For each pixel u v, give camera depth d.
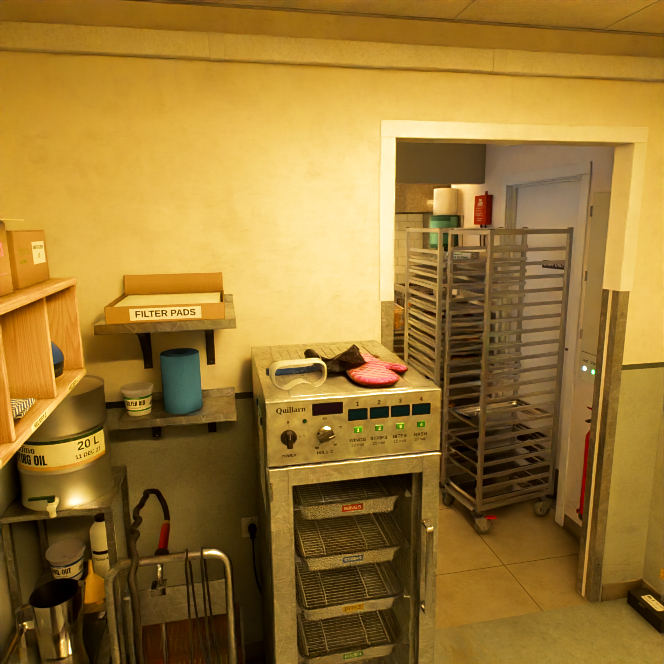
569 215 3.199
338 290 2.004
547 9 1.804
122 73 1.723
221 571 2.125
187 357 1.767
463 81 1.951
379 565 1.773
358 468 1.405
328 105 1.871
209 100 1.790
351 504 1.483
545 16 1.866
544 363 3.492
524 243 3.287
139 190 1.799
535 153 3.270
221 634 2.116
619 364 2.320
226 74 1.785
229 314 1.663
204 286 1.881
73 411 1.628
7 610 1.652
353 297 2.021
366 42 1.814
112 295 1.845
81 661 1.538
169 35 1.689
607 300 2.322
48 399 1.241
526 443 3.132
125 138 1.760
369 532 1.711
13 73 1.662
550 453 3.508
